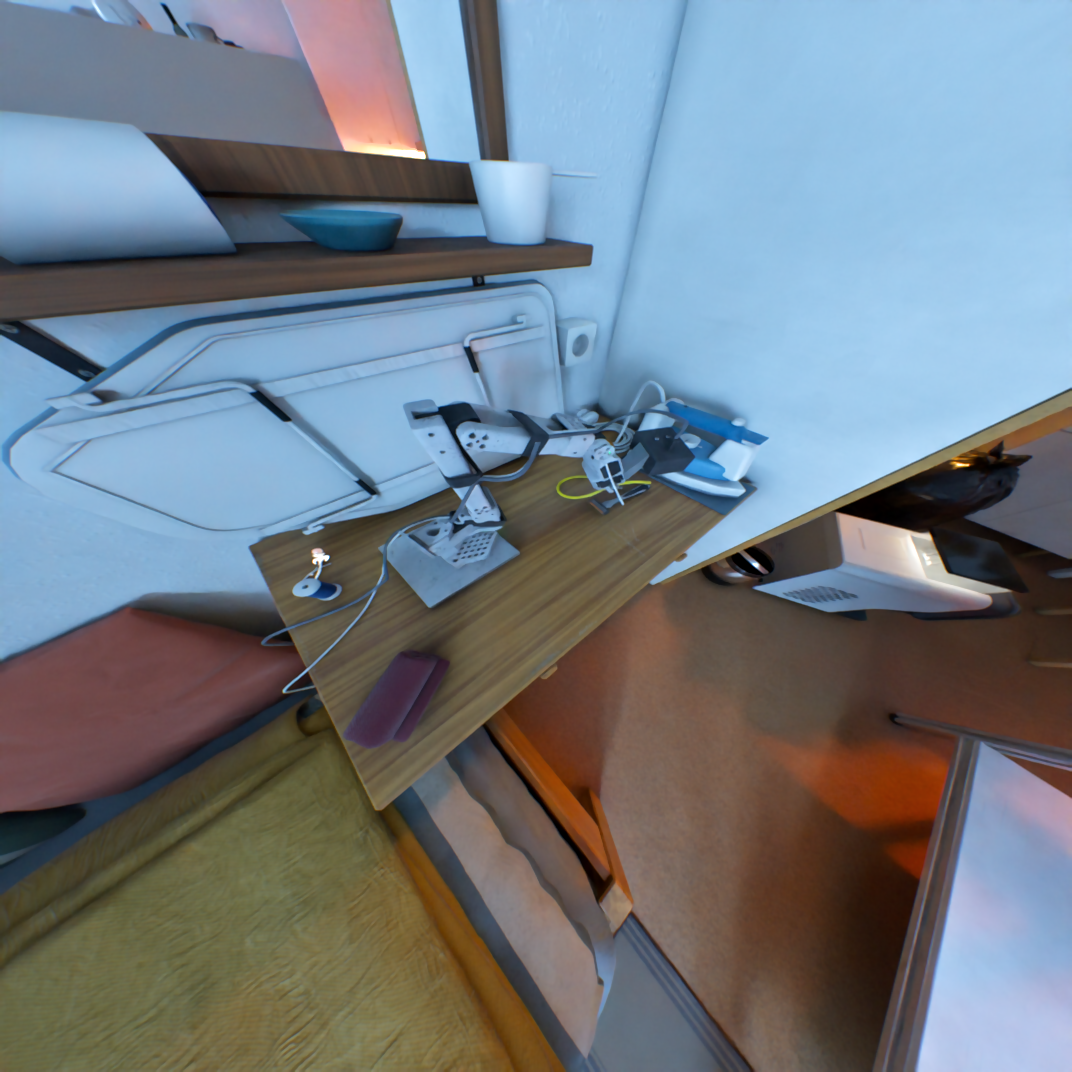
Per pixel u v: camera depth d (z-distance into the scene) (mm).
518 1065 273
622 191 338
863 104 223
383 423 336
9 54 126
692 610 1142
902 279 266
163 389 219
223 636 427
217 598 440
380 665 298
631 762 829
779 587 1096
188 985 289
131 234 142
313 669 294
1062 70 175
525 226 234
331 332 256
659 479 504
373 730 224
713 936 638
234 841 343
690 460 284
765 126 259
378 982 290
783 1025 572
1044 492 1150
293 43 160
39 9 123
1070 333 230
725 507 464
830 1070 544
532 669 301
